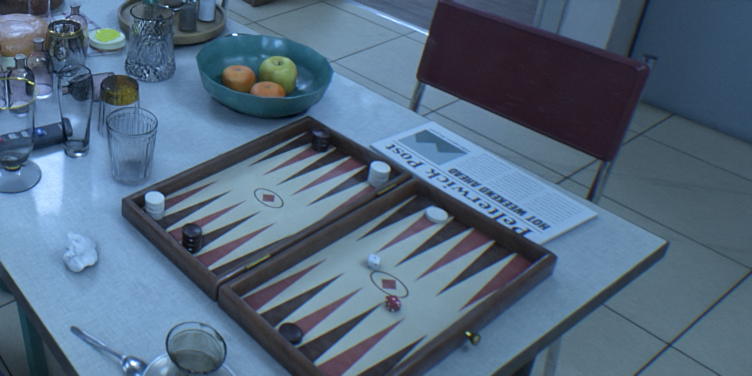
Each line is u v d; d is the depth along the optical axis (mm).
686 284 1841
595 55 1317
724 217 2065
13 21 1516
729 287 1828
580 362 1639
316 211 1026
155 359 792
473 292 882
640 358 1645
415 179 1049
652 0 2543
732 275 1865
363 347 813
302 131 1205
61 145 1207
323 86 1221
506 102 1452
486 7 3443
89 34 1543
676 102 2546
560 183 2224
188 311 877
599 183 1340
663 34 2536
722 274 1869
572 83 1351
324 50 3079
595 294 885
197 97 1338
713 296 1803
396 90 2760
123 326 859
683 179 2226
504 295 849
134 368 803
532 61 1406
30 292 911
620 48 2611
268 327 813
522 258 932
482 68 1487
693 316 1749
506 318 855
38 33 1469
